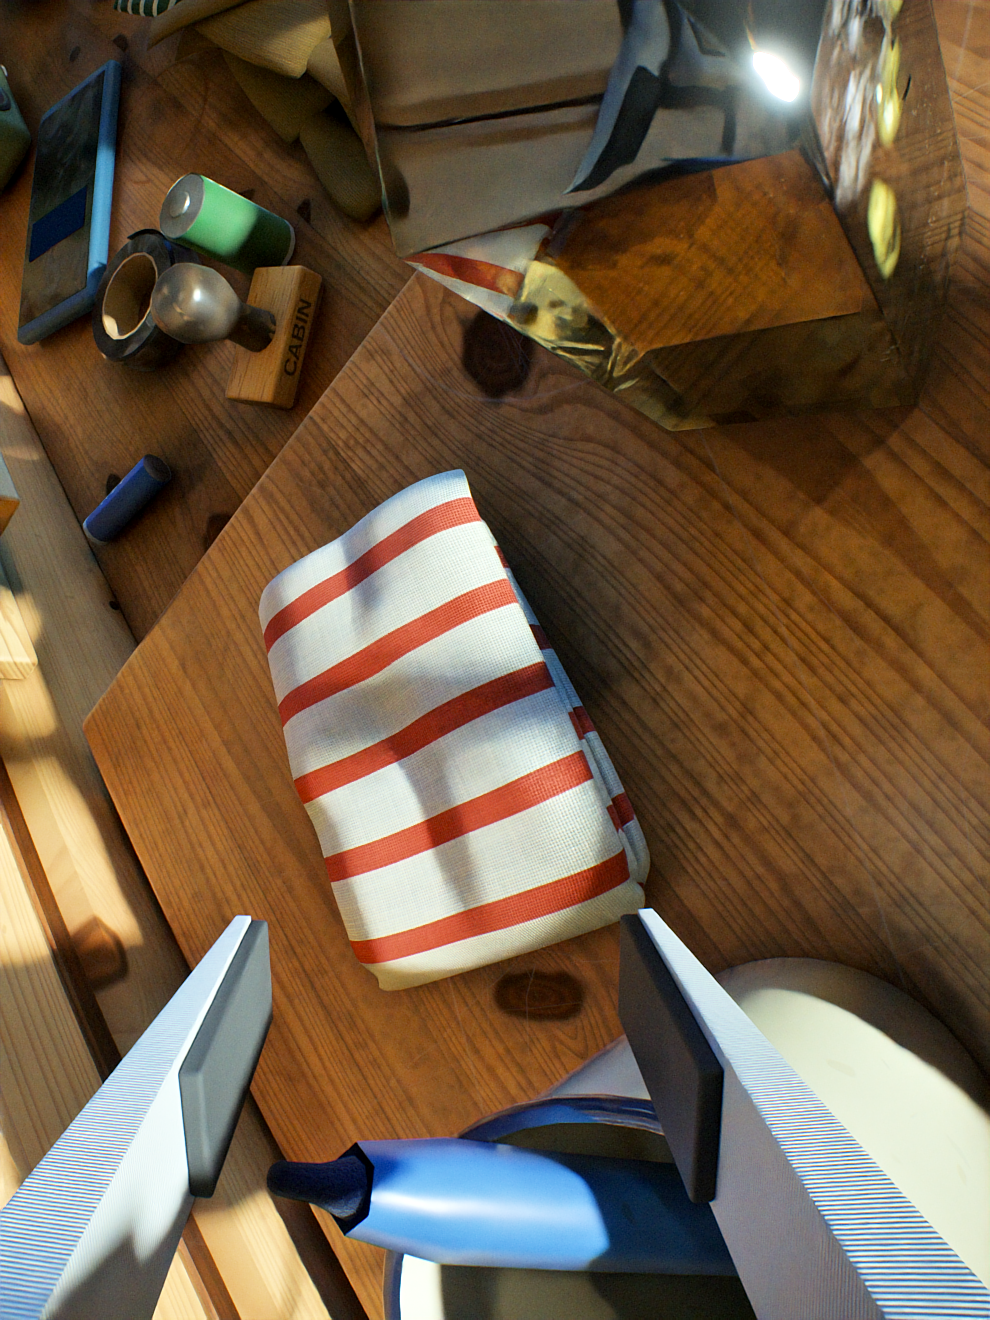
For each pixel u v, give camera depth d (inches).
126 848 11.49
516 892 6.45
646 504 6.93
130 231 16.77
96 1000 9.79
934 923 5.10
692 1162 2.44
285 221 13.57
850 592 5.79
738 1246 2.19
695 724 6.43
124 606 15.25
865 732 5.60
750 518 6.35
